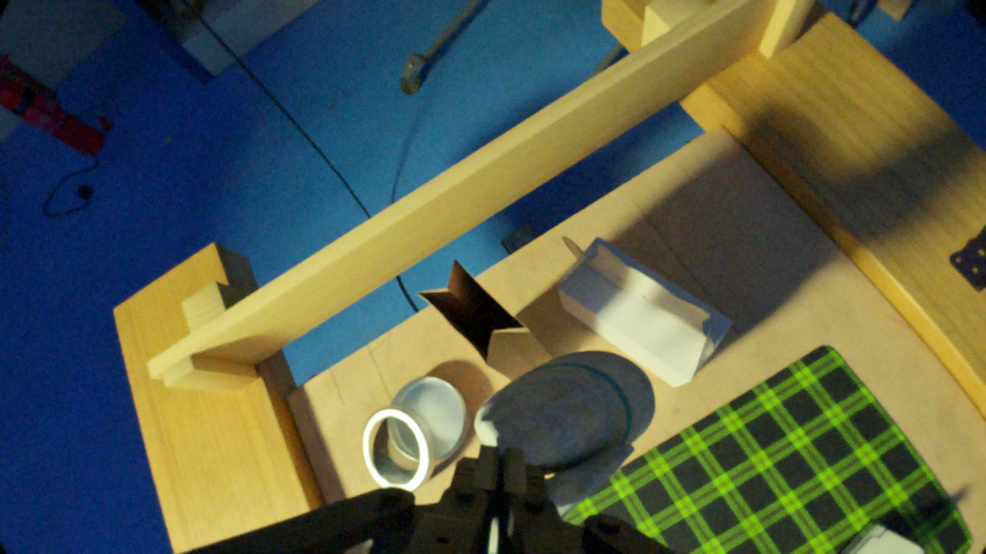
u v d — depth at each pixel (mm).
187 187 1639
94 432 1432
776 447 496
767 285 546
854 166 534
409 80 1477
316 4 1767
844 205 524
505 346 387
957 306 470
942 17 1230
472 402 580
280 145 1600
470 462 155
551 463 193
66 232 1716
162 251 1580
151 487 1335
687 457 512
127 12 1433
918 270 489
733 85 595
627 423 260
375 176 1477
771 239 560
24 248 1751
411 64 1455
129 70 1910
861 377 499
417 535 92
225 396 623
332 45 1685
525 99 1440
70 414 1473
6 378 1586
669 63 525
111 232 1660
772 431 501
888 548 423
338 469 592
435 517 99
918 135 528
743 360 529
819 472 481
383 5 1688
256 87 1707
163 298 693
